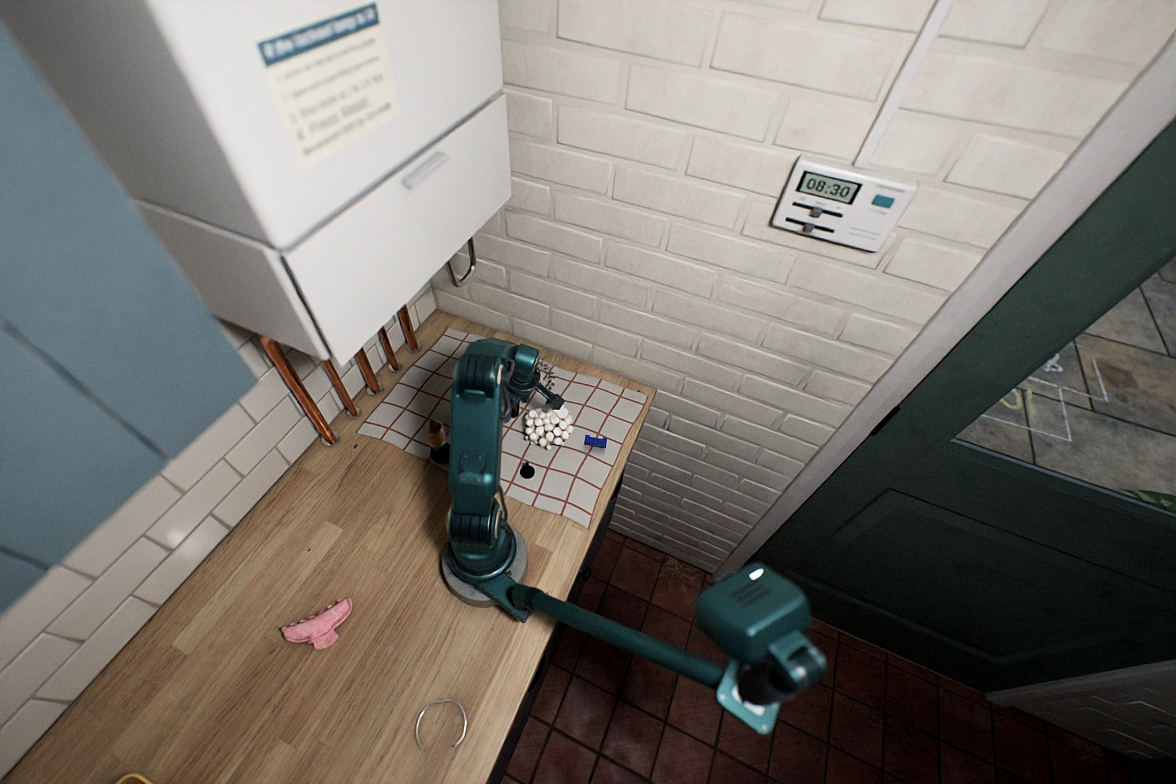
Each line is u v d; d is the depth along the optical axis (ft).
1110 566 3.266
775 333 3.052
